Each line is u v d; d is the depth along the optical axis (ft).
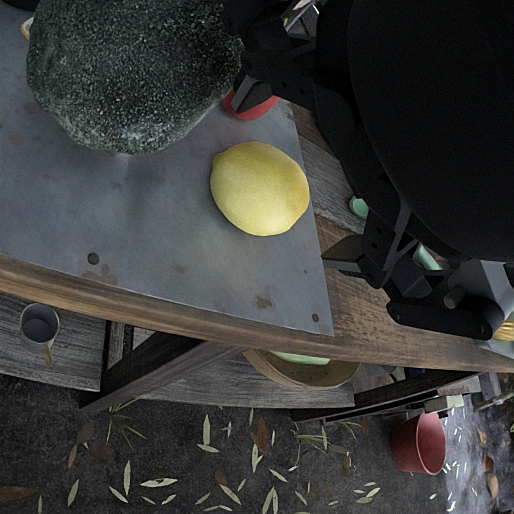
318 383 2.936
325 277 0.955
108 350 2.108
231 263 0.753
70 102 0.439
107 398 1.899
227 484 3.019
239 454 3.268
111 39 0.396
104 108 0.451
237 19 0.351
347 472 3.993
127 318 0.609
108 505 2.268
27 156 0.539
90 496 2.219
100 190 0.619
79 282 0.525
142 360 1.401
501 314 0.292
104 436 2.560
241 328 0.698
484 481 6.317
